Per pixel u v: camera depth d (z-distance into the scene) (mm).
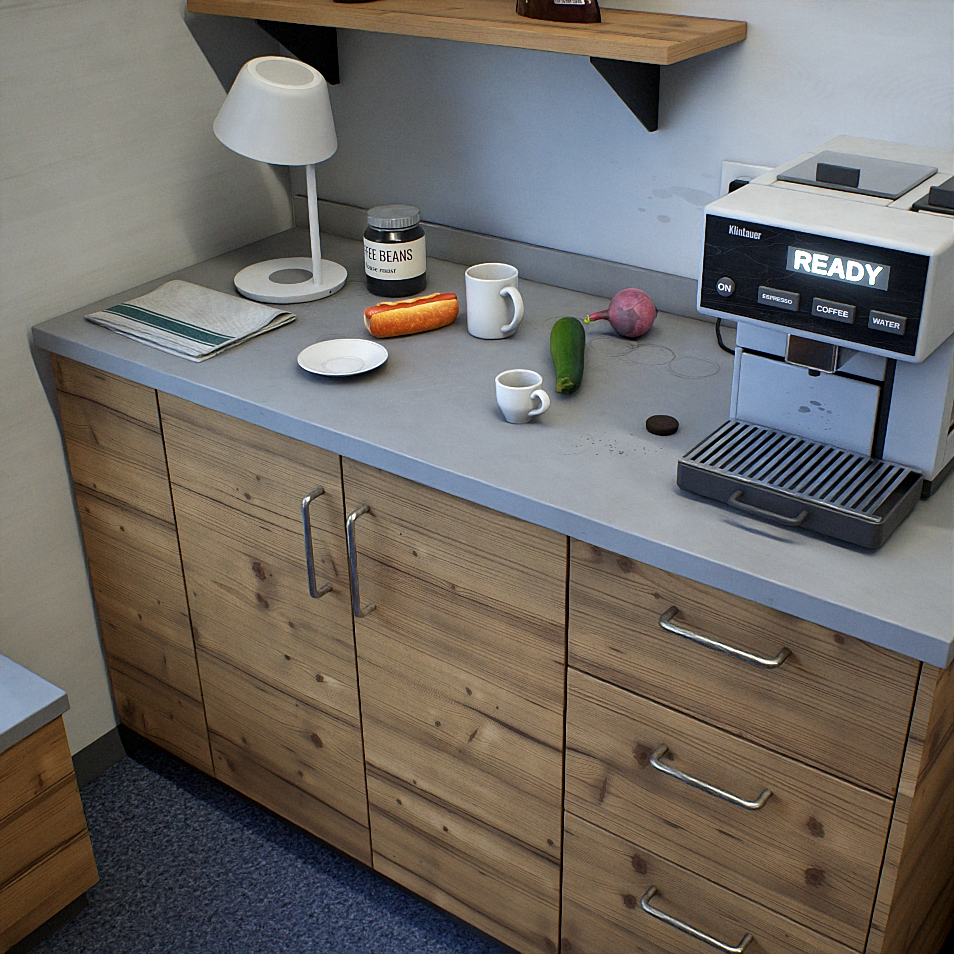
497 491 1536
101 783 2426
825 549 1395
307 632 1933
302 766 2093
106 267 2135
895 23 1643
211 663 2137
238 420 1829
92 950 2072
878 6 1648
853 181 1401
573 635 1591
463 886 1952
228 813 2351
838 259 1298
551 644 1621
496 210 2160
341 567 1819
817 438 1521
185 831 2311
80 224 2068
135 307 2055
